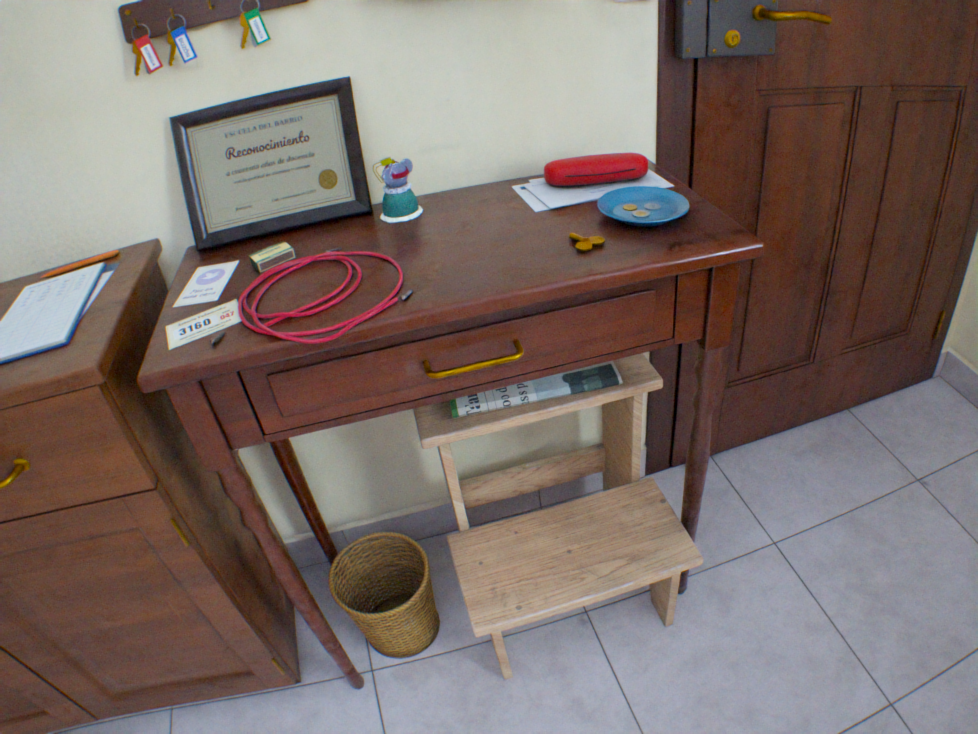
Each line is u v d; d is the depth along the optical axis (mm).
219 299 712
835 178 1248
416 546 1134
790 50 1045
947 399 1716
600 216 859
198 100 768
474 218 867
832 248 1344
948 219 1434
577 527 1106
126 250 811
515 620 953
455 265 756
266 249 788
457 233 829
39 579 679
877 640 1124
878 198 1321
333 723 1007
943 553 1281
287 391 685
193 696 920
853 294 1449
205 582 788
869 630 1145
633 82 996
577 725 1025
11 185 705
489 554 1059
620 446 1207
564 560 1047
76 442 606
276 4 731
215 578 794
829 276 1386
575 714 1043
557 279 720
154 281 823
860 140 1208
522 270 740
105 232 803
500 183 975
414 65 863
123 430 628
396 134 910
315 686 1068
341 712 1027
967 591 1189
